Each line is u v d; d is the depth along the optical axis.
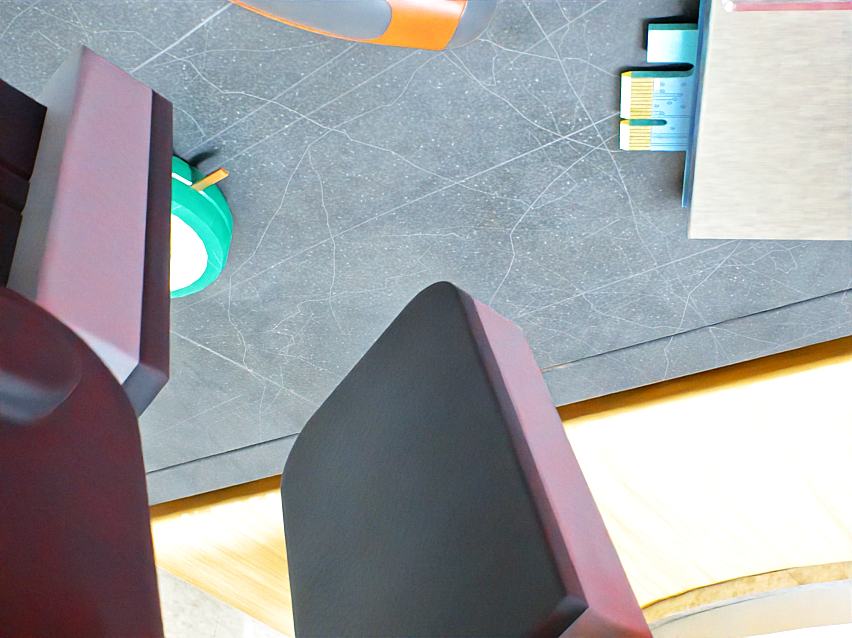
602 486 0.379
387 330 0.103
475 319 0.095
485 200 0.276
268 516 0.417
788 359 0.324
